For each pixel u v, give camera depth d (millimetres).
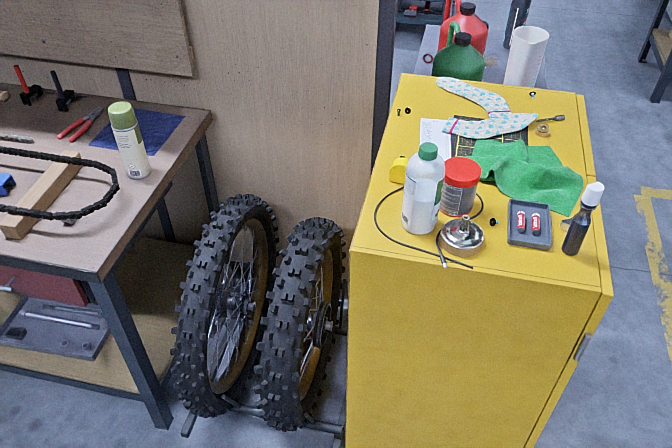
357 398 1442
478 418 1377
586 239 1094
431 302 1123
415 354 1255
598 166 2946
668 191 2803
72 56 1741
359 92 1645
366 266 1095
